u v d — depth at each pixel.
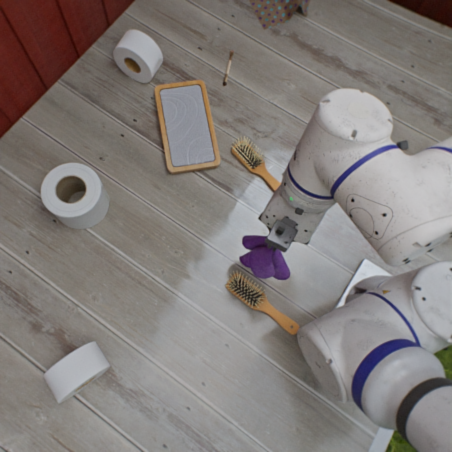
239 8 1.317
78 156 1.140
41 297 1.015
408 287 0.761
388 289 0.786
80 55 1.329
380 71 1.253
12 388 0.949
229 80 1.232
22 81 1.201
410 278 0.772
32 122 1.169
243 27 1.295
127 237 1.069
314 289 1.038
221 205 1.105
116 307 1.011
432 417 0.566
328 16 1.315
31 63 1.191
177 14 1.304
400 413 0.602
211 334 0.996
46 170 1.124
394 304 0.748
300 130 1.184
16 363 0.966
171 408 0.943
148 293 1.024
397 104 1.218
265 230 1.085
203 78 1.232
